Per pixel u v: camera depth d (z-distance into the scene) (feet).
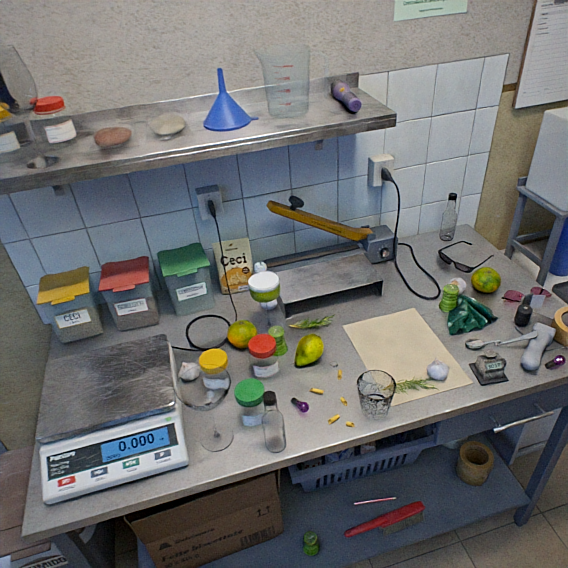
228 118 3.688
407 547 5.655
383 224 5.388
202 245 4.902
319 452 3.431
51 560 4.887
